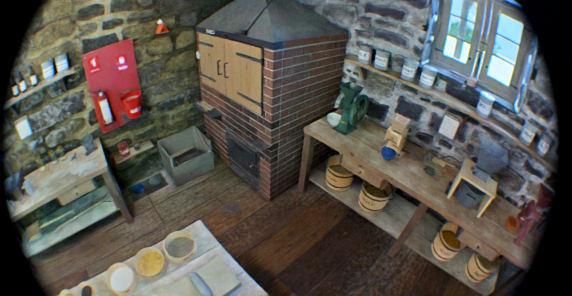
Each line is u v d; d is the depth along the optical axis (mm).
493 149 1378
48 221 1773
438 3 1673
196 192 2752
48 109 1601
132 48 2038
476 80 1692
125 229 2203
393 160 2000
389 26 1932
